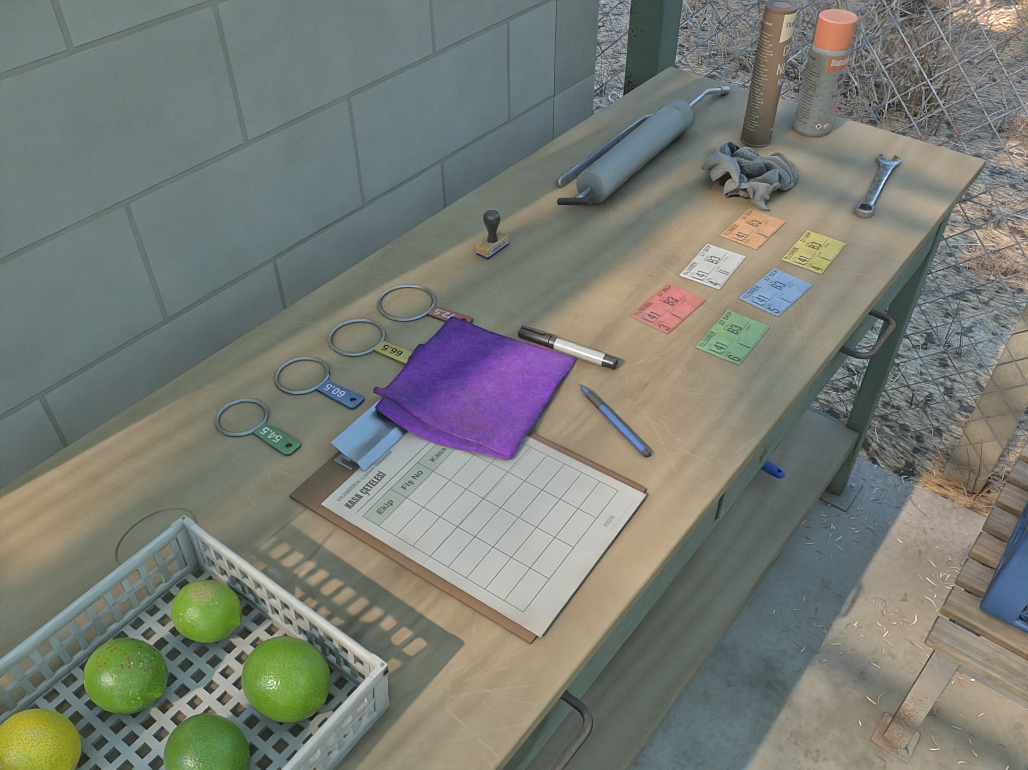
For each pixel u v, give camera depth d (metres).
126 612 0.861
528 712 0.784
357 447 0.999
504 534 0.921
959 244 2.803
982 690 1.709
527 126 1.803
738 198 1.418
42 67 0.998
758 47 1.444
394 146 1.514
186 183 1.215
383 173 1.521
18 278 1.082
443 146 1.618
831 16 1.450
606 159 1.394
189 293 1.300
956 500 2.058
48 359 1.162
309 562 0.903
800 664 1.752
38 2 0.966
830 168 1.487
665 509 0.952
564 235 1.342
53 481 0.985
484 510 0.944
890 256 1.297
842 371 2.386
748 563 1.667
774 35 1.410
